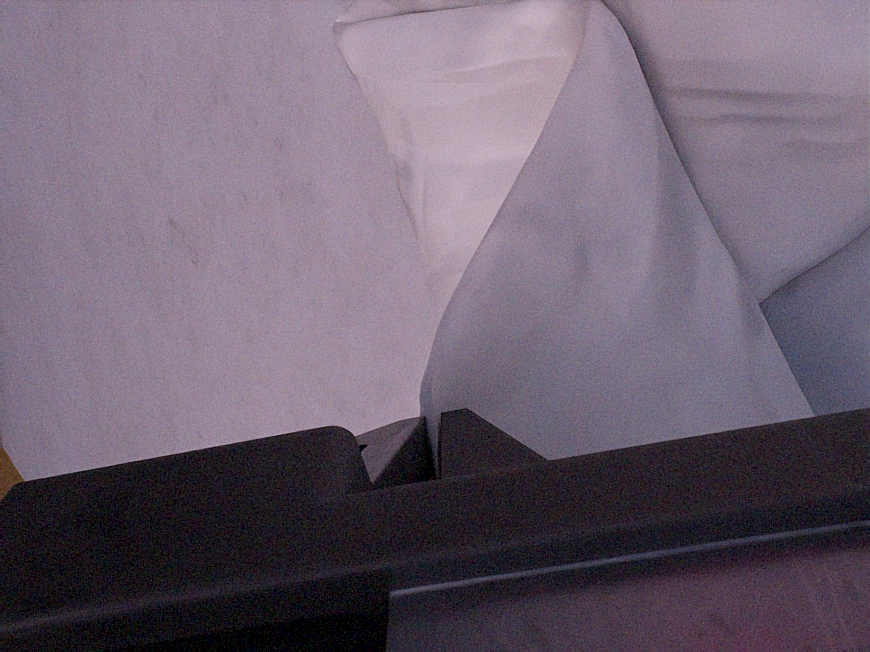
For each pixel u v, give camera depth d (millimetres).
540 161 128
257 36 297
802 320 178
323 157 290
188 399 454
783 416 145
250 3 294
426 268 233
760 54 132
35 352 662
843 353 174
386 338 296
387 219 274
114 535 50
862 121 128
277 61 293
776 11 128
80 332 560
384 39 204
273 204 325
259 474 53
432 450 95
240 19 302
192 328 420
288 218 320
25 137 518
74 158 468
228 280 374
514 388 118
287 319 345
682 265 144
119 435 566
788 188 153
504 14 181
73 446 665
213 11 314
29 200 552
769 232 163
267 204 328
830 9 123
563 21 175
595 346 128
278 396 373
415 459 85
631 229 133
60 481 58
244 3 297
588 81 137
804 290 176
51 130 481
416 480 81
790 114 137
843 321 172
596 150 130
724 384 140
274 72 297
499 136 201
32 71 474
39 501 56
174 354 449
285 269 334
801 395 157
